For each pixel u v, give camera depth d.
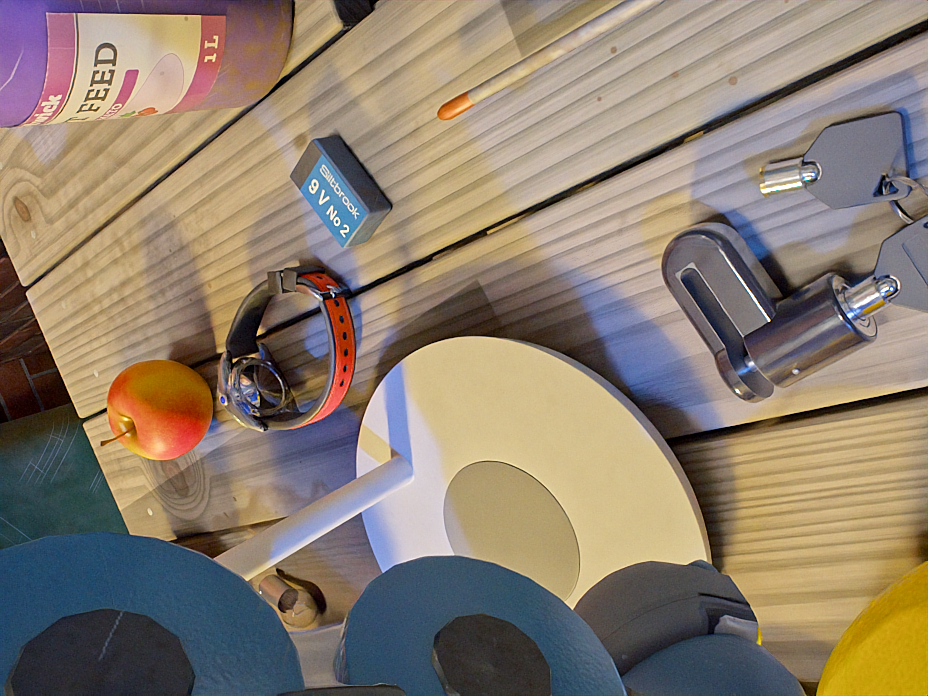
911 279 0.252
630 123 0.307
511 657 0.059
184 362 0.532
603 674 0.061
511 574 0.066
